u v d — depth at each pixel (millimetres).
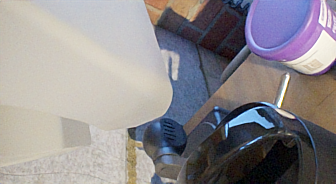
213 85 776
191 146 393
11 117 75
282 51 245
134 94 52
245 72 409
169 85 70
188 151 395
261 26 284
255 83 382
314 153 111
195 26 842
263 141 107
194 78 747
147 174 469
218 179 144
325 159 114
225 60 924
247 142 107
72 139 96
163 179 480
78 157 421
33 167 369
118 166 450
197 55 841
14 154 71
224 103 433
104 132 480
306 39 231
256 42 284
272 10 274
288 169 108
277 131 106
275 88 344
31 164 371
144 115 80
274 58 259
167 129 339
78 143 100
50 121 87
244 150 108
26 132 78
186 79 723
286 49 241
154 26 819
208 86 758
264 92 361
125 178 442
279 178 110
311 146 112
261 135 106
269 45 264
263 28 280
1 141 69
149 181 462
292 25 242
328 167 113
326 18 236
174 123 354
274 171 113
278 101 269
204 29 852
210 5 792
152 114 85
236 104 406
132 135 509
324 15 234
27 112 81
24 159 83
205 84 756
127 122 82
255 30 291
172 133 339
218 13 813
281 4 263
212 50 912
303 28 226
